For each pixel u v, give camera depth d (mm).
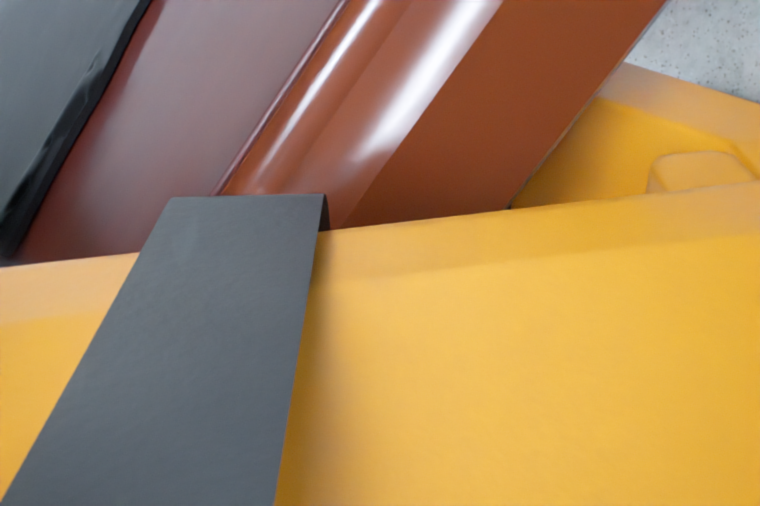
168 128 75
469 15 57
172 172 71
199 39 77
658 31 335
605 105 74
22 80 116
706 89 74
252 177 64
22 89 115
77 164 90
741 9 341
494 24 58
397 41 59
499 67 59
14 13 136
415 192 62
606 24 60
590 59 61
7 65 127
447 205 63
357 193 61
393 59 59
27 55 120
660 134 71
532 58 59
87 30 101
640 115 72
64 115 94
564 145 79
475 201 64
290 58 62
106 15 98
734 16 341
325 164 61
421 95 59
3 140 112
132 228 73
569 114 62
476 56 58
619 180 76
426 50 58
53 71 106
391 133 60
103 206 80
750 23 344
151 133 78
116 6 96
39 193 93
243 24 71
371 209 62
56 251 85
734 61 345
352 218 62
